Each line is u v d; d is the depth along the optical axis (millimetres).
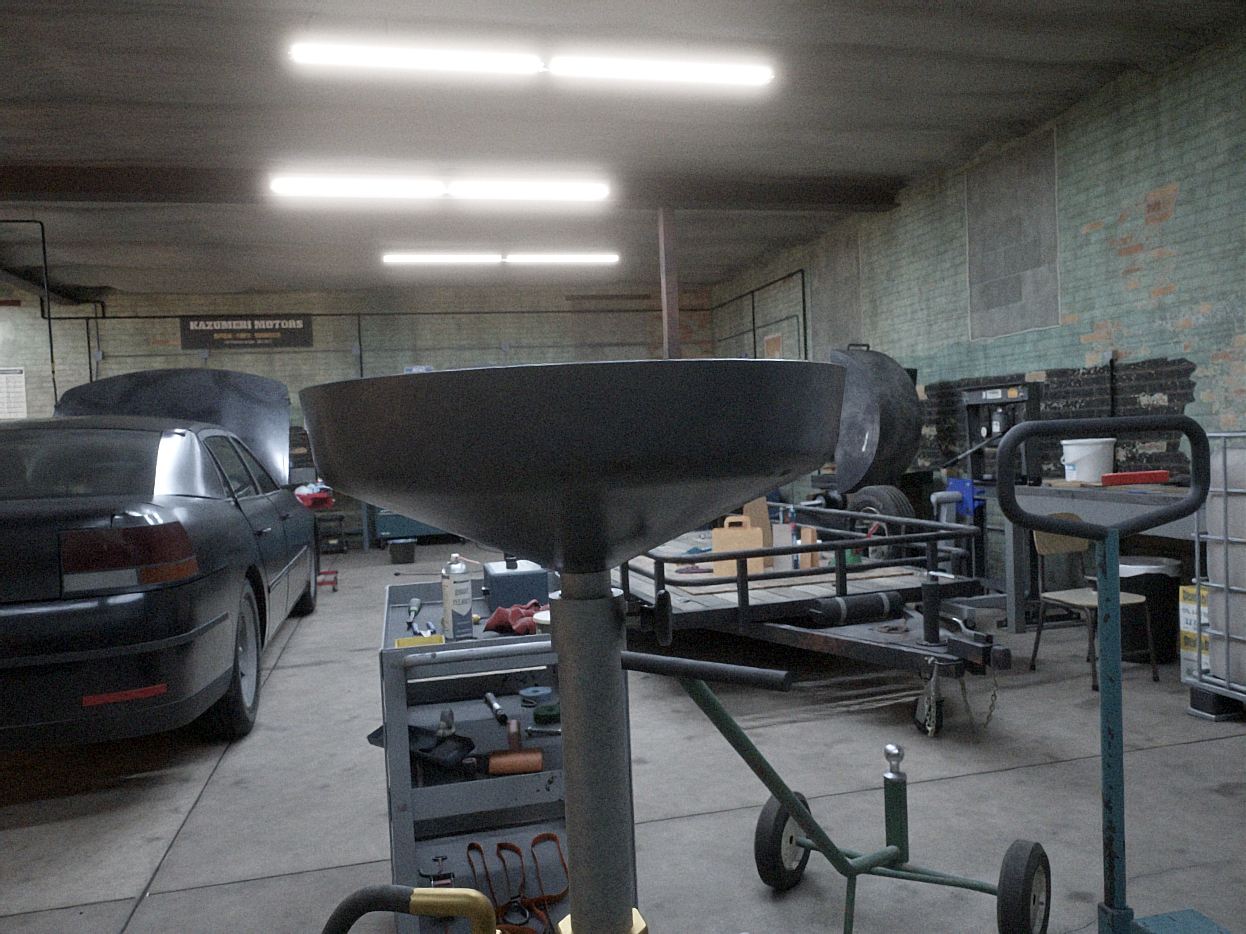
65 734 3044
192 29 4420
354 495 604
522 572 2395
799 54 5026
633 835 1900
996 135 6406
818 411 589
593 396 506
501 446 513
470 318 11759
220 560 3630
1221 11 4558
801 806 1878
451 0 4171
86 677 3019
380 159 6499
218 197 6580
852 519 5666
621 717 703
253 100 5306
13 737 2992
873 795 3110
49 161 6217
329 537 11445
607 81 5183
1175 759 3308
